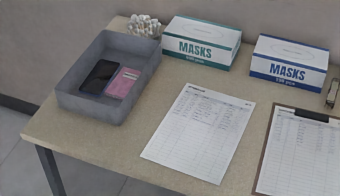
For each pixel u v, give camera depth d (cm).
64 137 109.5
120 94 119.0
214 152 105.8
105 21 156.0
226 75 127.3
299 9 124.3
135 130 111.5
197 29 130.7
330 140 107.8
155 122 113.5
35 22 170.0
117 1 147.8
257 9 129.8
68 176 189.5
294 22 127.8
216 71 128.6
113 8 150.5
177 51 131.3
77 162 195.5
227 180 99.8
